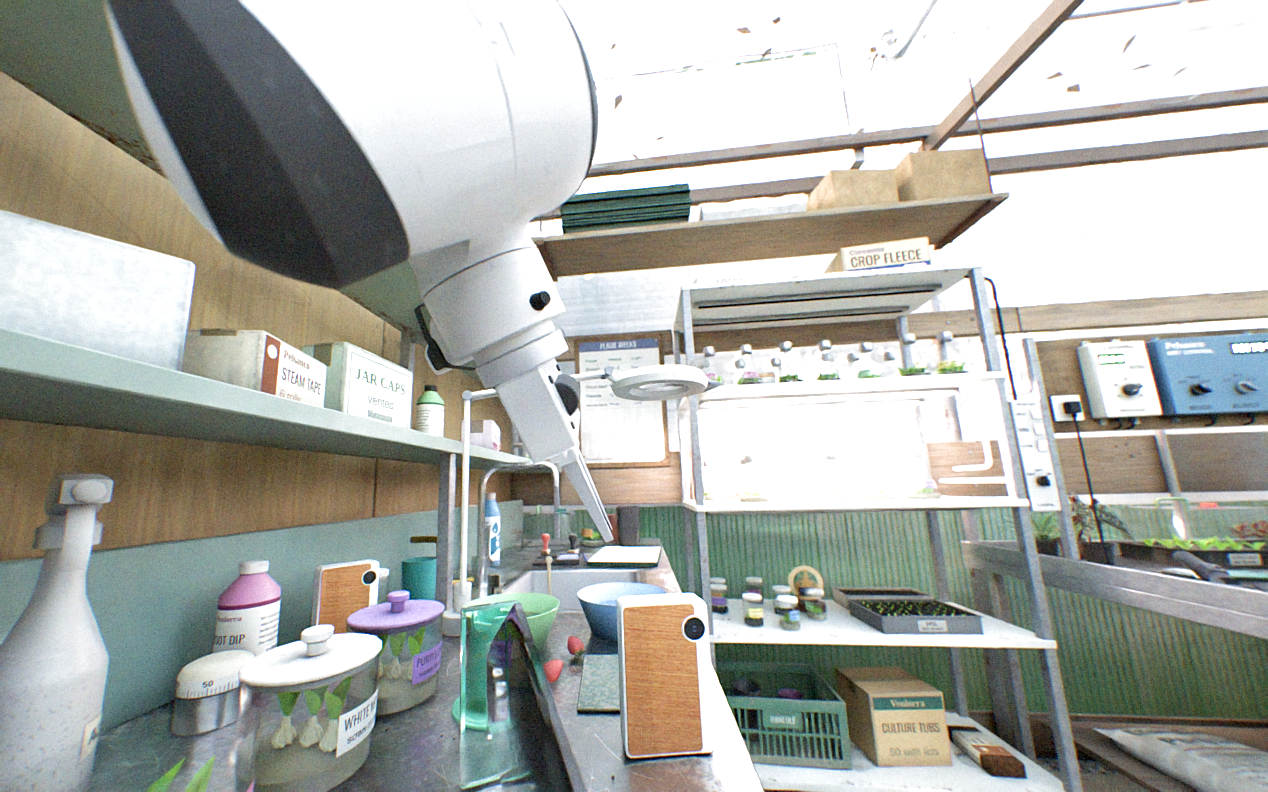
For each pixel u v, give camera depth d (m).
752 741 1.445
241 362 0.436
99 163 0.475
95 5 0.325
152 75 0.114
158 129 0.122
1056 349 1.383
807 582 1.609
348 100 0.131
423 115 0.145
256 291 0.668
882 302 1.693
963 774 1.271
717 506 1.406
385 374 0.703
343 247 0.151
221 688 0.414
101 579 0.413
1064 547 1.296
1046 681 1.235
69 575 0.322
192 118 0.117
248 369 0.435
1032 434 1.325
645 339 2.003
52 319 0.304
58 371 0.253
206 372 0.431
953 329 1.851
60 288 0.309
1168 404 1.285
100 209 0.474
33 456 0.413
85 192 0.461
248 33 0.116
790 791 1.487
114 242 0.332
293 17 0.124
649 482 1.905
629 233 1.692
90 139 0.468
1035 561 1.272
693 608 0.372
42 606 0.310
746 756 0.351
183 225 0.562
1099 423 1.334
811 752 1.380
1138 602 1.107
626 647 0.362
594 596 0.719
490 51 0.156
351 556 0.772
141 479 0.502
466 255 0.245
